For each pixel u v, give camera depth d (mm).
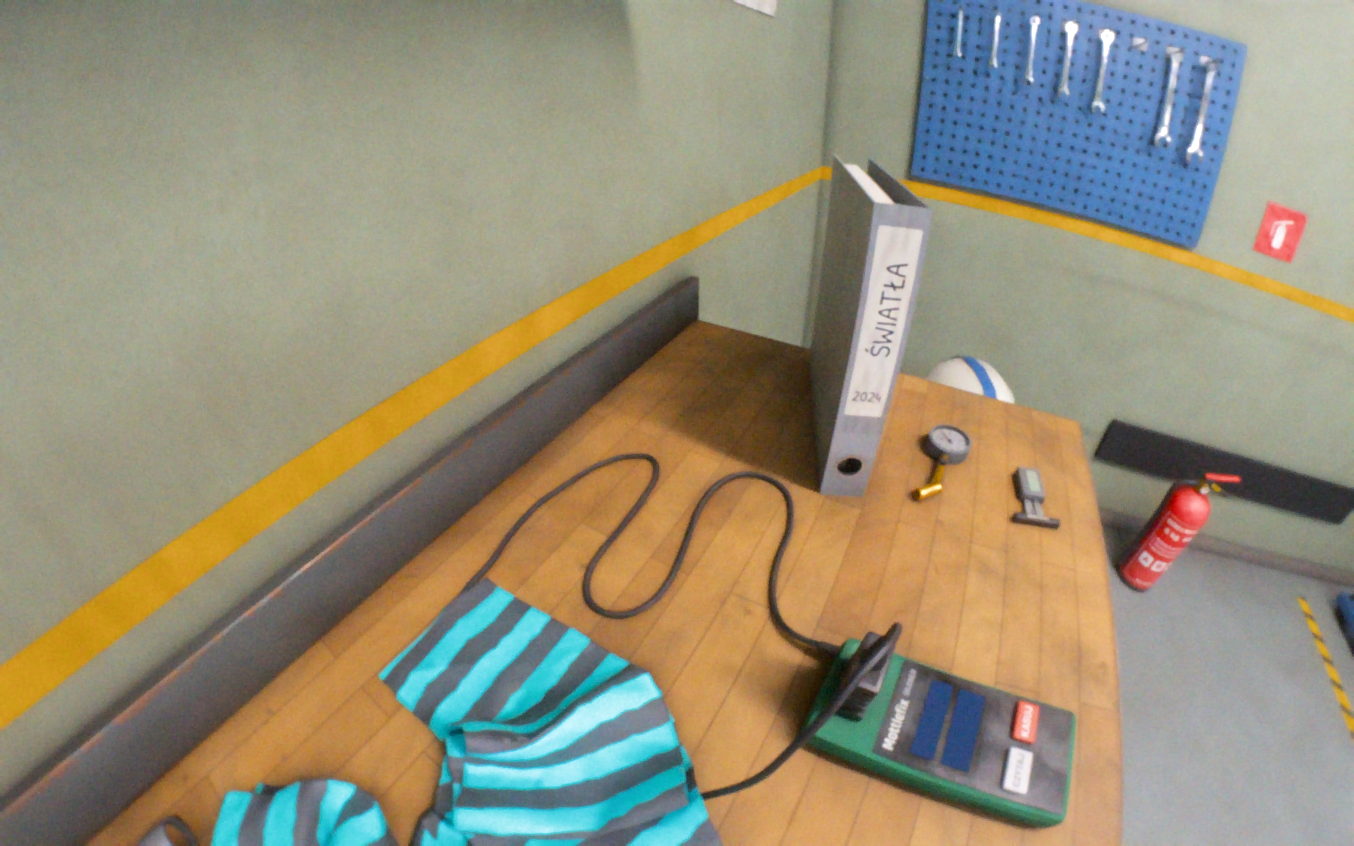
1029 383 1433
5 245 113
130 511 193
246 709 249
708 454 583
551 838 210
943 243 1399
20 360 128
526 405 535
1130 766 734
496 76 403
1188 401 1157
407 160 352
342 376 345
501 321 502
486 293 474
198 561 239
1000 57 1068
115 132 154
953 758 247
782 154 1135
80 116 134
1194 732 748
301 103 257
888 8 1164
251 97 223
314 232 296
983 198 1281
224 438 257
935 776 240
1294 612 935
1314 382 887
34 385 136
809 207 1453
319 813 192
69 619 147
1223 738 701
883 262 392
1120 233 1109
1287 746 602
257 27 209
